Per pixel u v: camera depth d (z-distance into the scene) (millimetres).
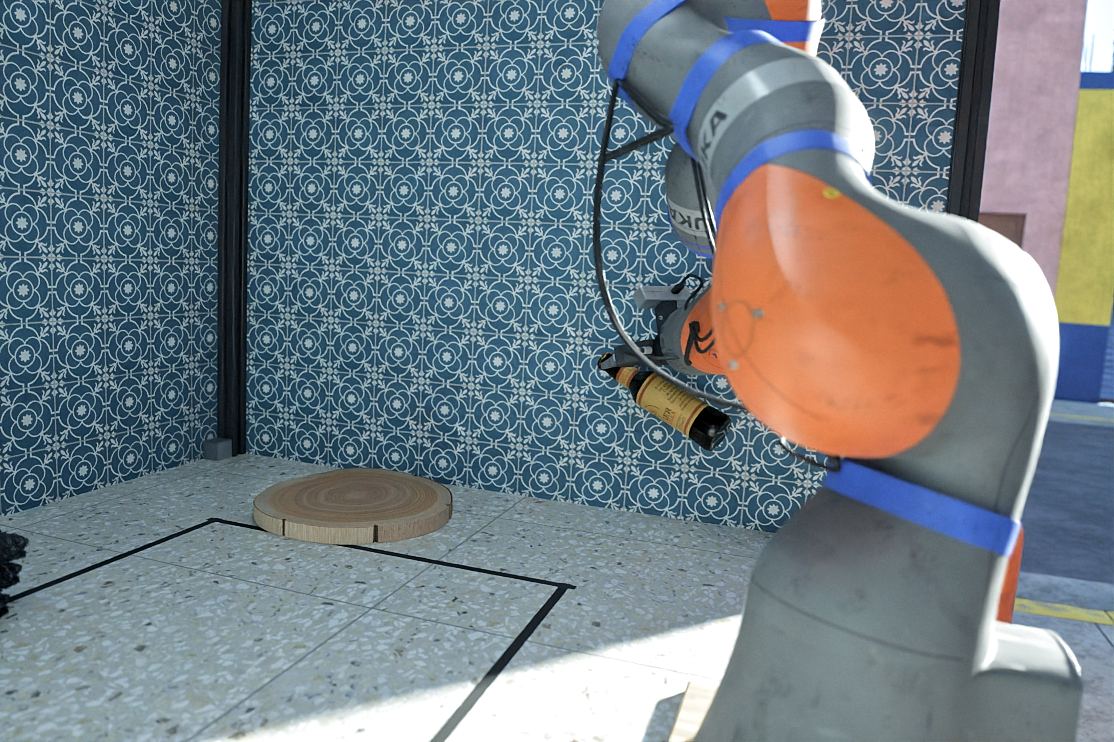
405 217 1432
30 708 677
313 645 829
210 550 1072
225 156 1496
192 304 1473
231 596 933
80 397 1258
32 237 1152
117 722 668
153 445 1414
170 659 779
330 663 794
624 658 840
